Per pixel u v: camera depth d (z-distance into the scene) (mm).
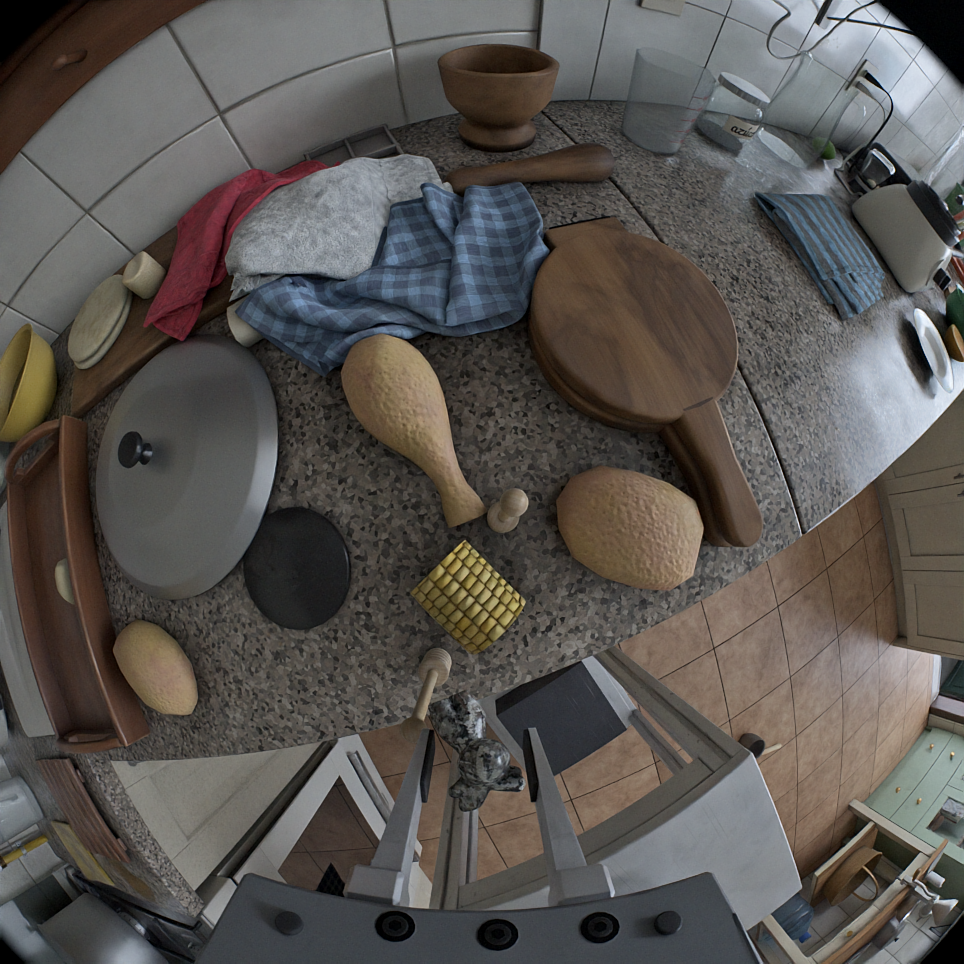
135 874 220
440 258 264
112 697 222
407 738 144
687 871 229
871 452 258
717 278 280
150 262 250
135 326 277
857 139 269
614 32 196
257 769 609
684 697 1078
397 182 274
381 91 258
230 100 190
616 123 311
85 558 250
